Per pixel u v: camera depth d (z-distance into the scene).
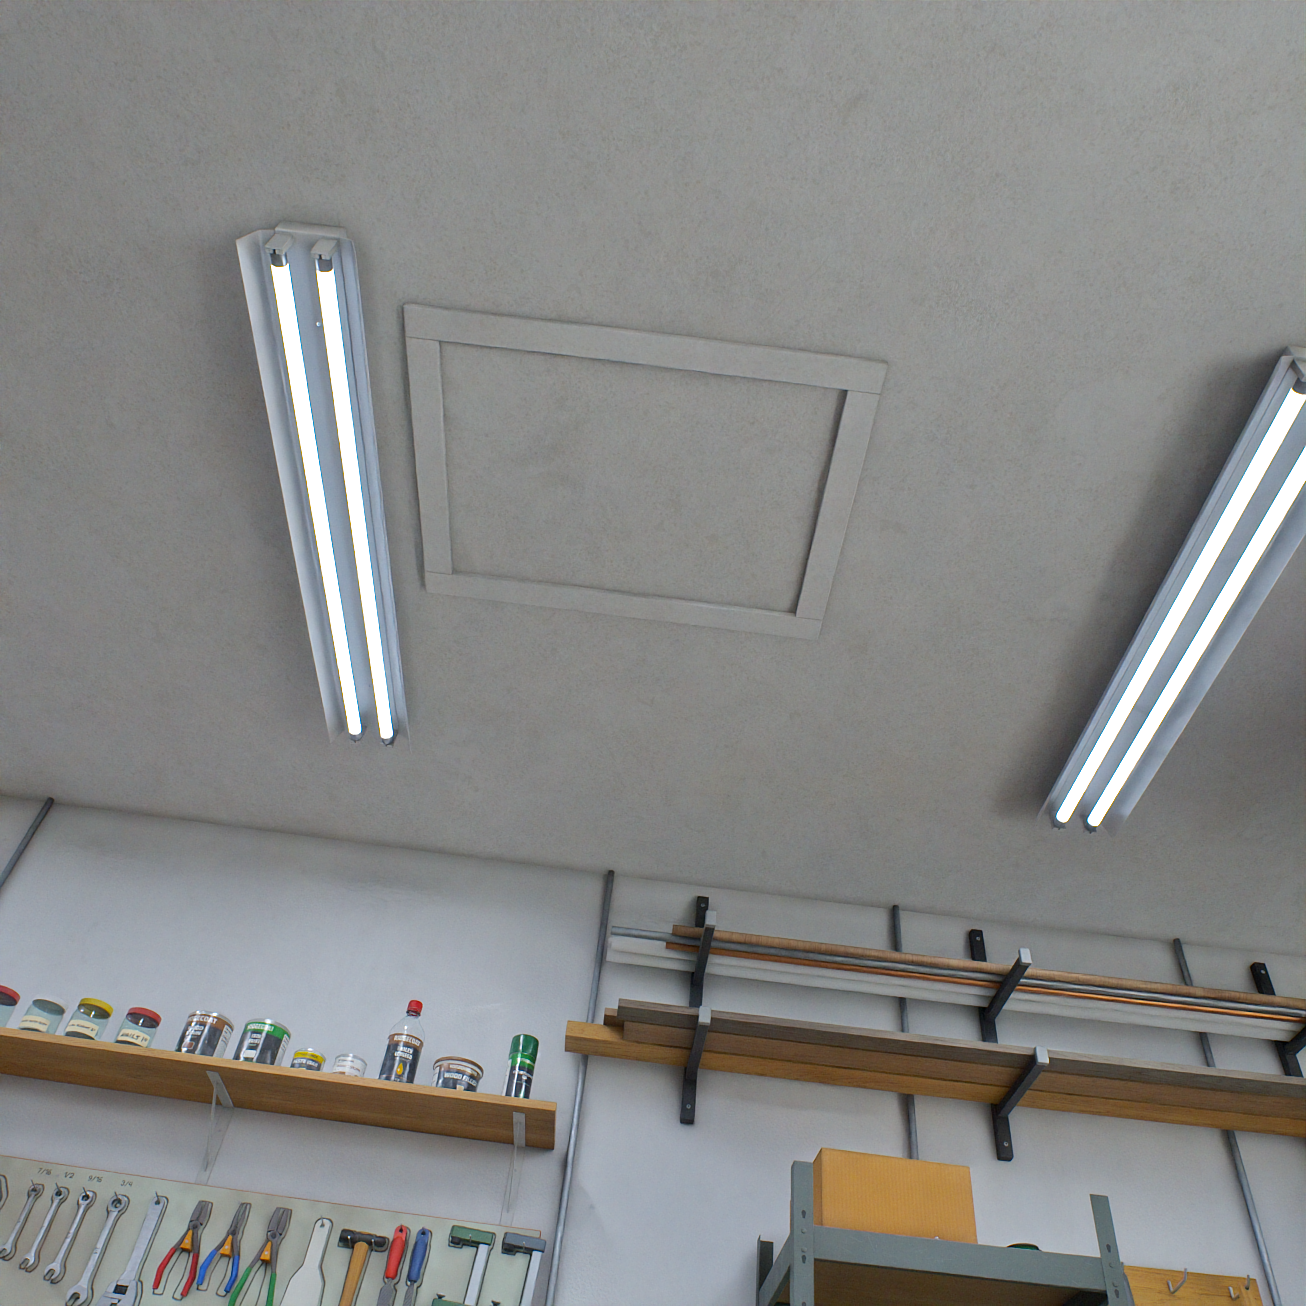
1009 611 2.227
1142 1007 2.702
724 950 2.684
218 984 2.672
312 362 1.924
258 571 2.336
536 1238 2.285
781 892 2.994
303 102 1.649
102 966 2.678
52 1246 2.199
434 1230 2.293
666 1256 2.313
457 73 1.602
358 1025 2.629
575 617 2.347
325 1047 2.582
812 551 2.148
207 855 2.939
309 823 2.969
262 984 2.683
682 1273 2.291
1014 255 1.717
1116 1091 2.485
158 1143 2.386
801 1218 1.927
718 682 2.446
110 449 2.143
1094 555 2.109
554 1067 2.597
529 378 1.951
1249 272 1.699
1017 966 2.571
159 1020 2.457
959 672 2.358
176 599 2.417
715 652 2.382
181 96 1.657
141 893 2.836
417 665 2.495
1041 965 2.914
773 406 1.947
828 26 1.515
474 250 1.792
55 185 1.773
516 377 1.952
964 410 1.917
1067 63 1.518
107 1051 2.312
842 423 1.942
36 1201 2.258
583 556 2.227
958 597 2.213
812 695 2.448
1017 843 2.753
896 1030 2.742
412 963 2.762
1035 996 2.703
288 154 1.707
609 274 1.801
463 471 2.106
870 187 1.665
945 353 1.845
